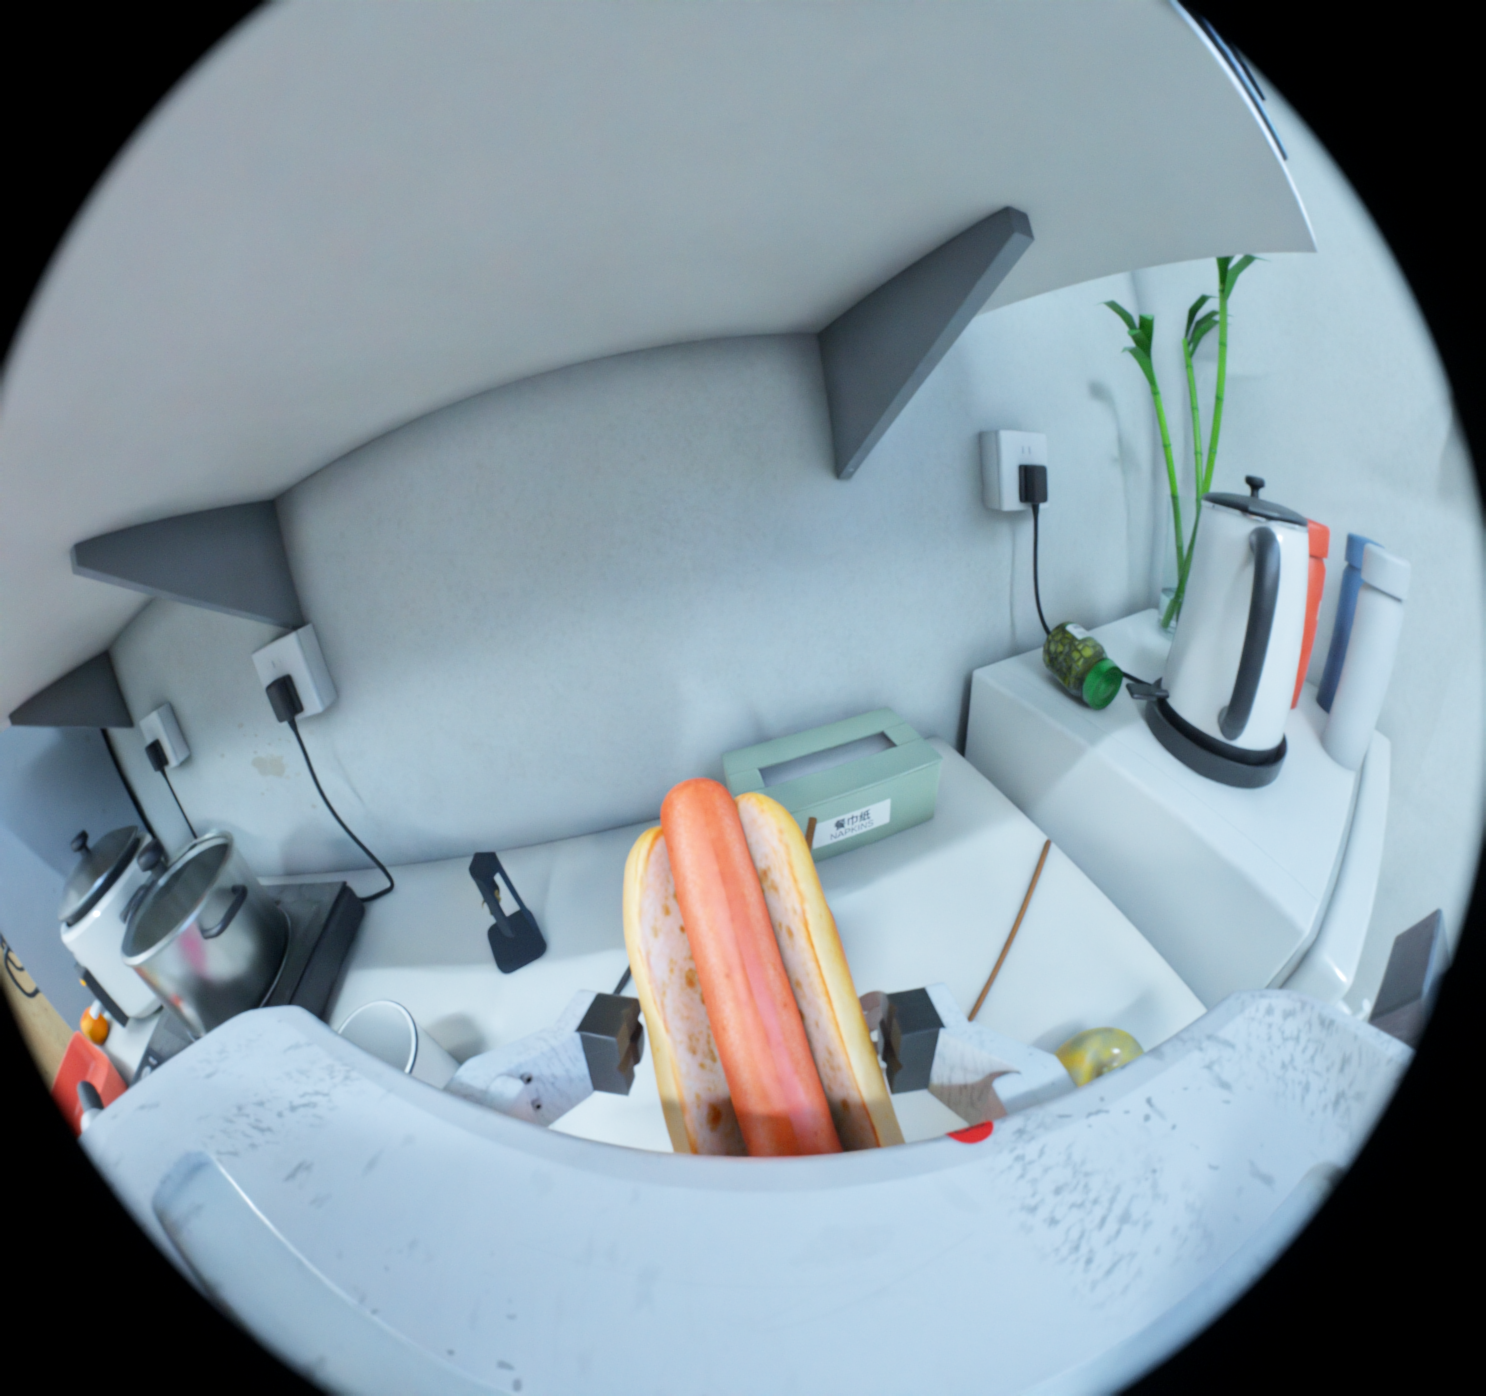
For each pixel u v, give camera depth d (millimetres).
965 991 244
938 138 76
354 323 121
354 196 53
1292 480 205
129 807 269
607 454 355
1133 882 253
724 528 398
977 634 497
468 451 326
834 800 368
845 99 64
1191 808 206
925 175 101
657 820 490
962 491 427
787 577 426
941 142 77
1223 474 332
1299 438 169
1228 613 193
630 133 77
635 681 434
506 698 413
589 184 100
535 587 383
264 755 364
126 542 97
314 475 288
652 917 90
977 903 308
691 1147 58
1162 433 342
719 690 455
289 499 287
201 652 296
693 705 455
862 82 55
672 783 484
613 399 338
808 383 362
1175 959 190
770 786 396
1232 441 294
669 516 385
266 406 133
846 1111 63
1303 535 118
